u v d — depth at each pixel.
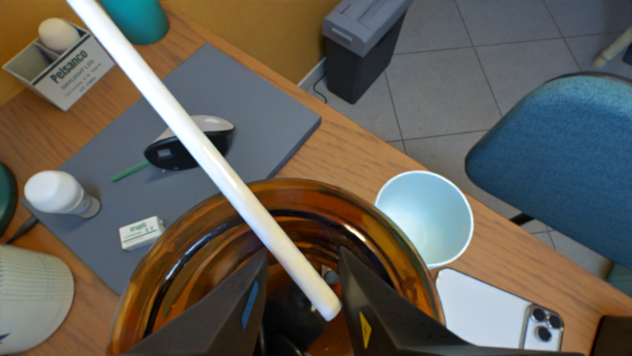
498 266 0.413
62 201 0.341
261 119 0.464
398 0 1.111
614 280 1.063
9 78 0.517
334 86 1.364
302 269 0.110
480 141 0.503
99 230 0.401
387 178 0.456
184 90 0.481
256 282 0.099
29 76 0.473
